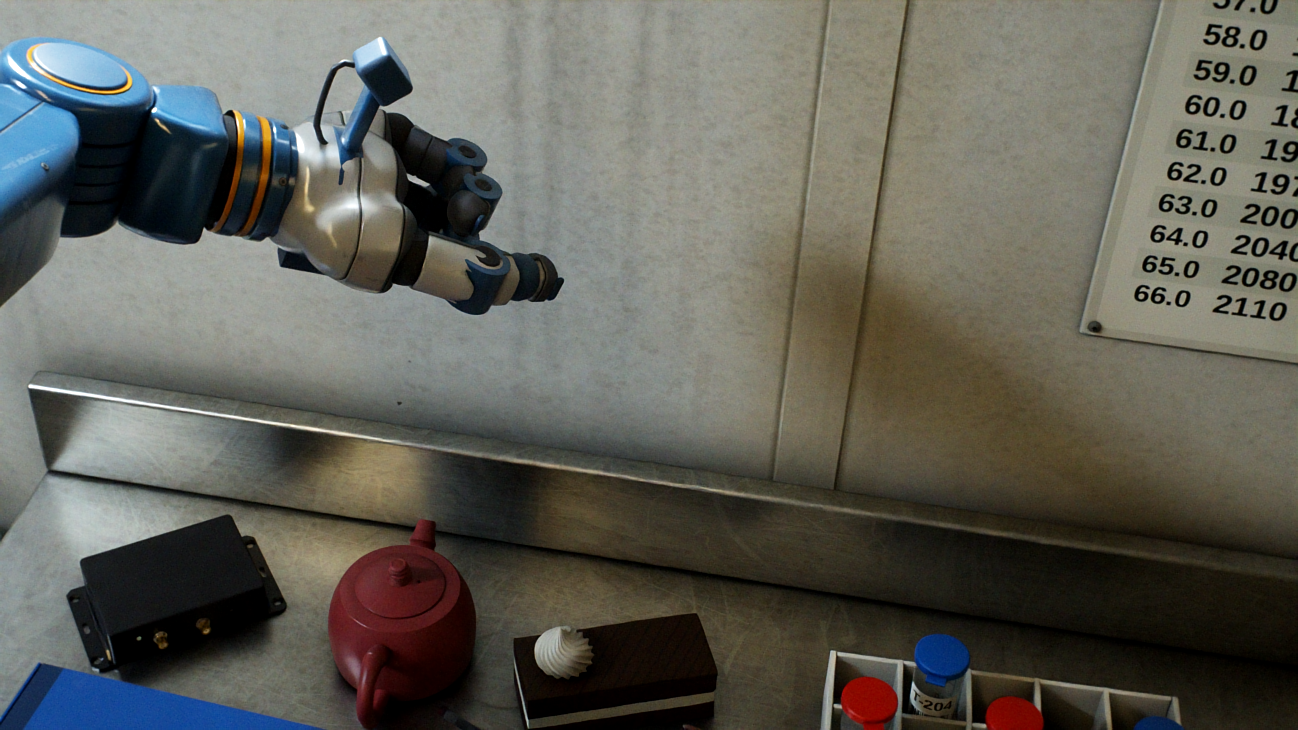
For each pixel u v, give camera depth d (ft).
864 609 3.874
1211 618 3.739
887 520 3.735
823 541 3.805
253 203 2.676
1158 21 3.044
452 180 2.881
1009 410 3.643
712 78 3.289
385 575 3.587
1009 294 3.466
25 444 4.249
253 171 2.656
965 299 3.492
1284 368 3.456
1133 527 3.777
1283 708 3.697
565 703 3.493
